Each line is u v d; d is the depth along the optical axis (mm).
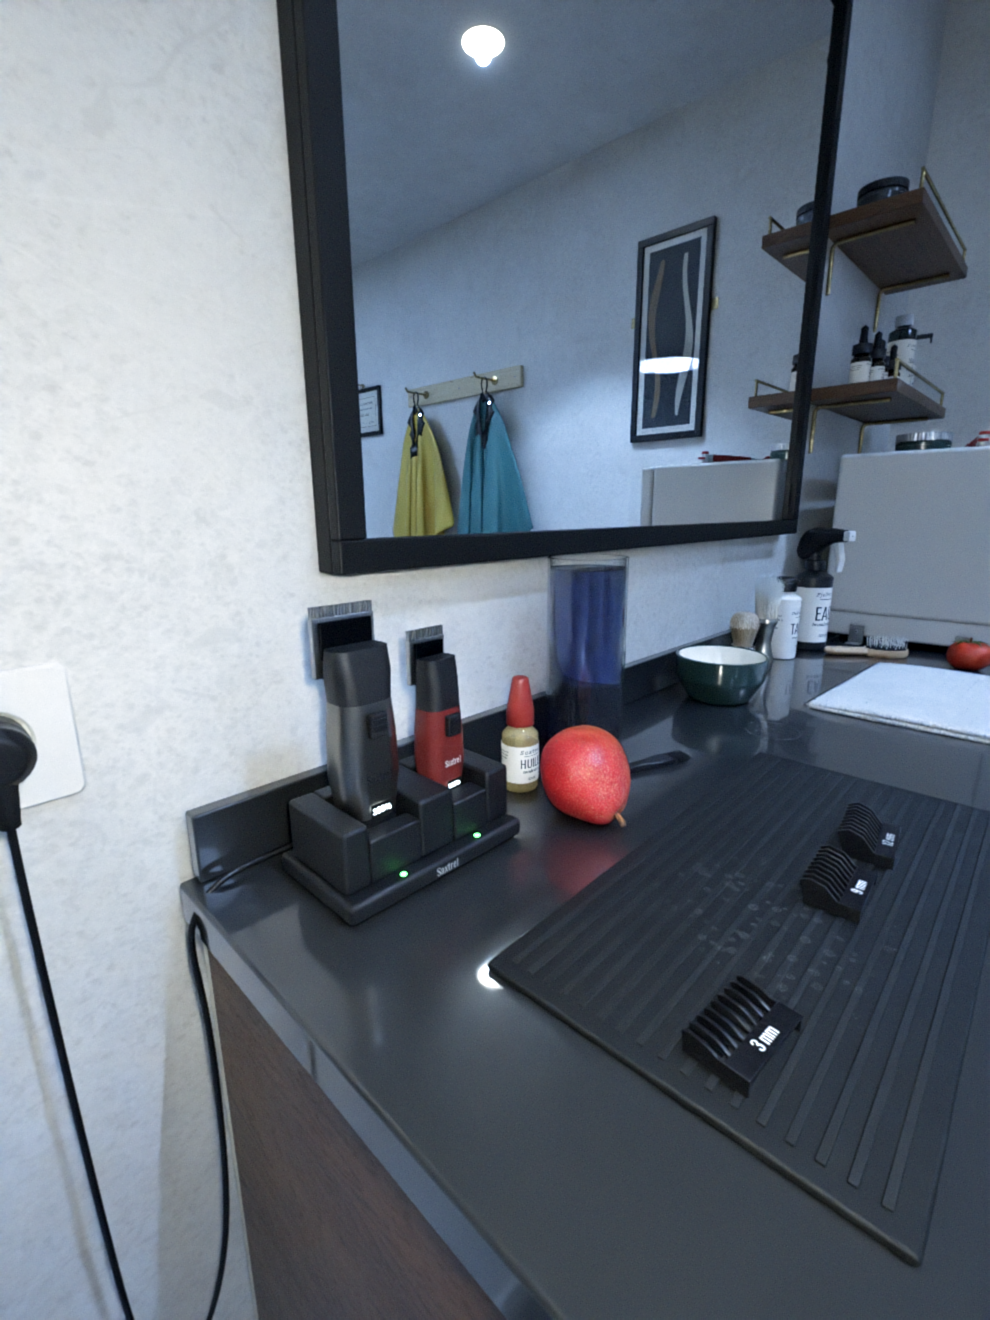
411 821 398
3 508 326
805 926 357
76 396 341
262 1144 413
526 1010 304
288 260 413
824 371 1180
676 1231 211
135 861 403
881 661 990
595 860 434
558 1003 302
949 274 1249
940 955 333
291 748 473
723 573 992
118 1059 415
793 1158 230
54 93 314
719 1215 216
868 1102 251
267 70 385
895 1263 202
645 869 414
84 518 352
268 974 329
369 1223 306
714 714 740
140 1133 434
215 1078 424
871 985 313
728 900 379
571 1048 283
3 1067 367
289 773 475
